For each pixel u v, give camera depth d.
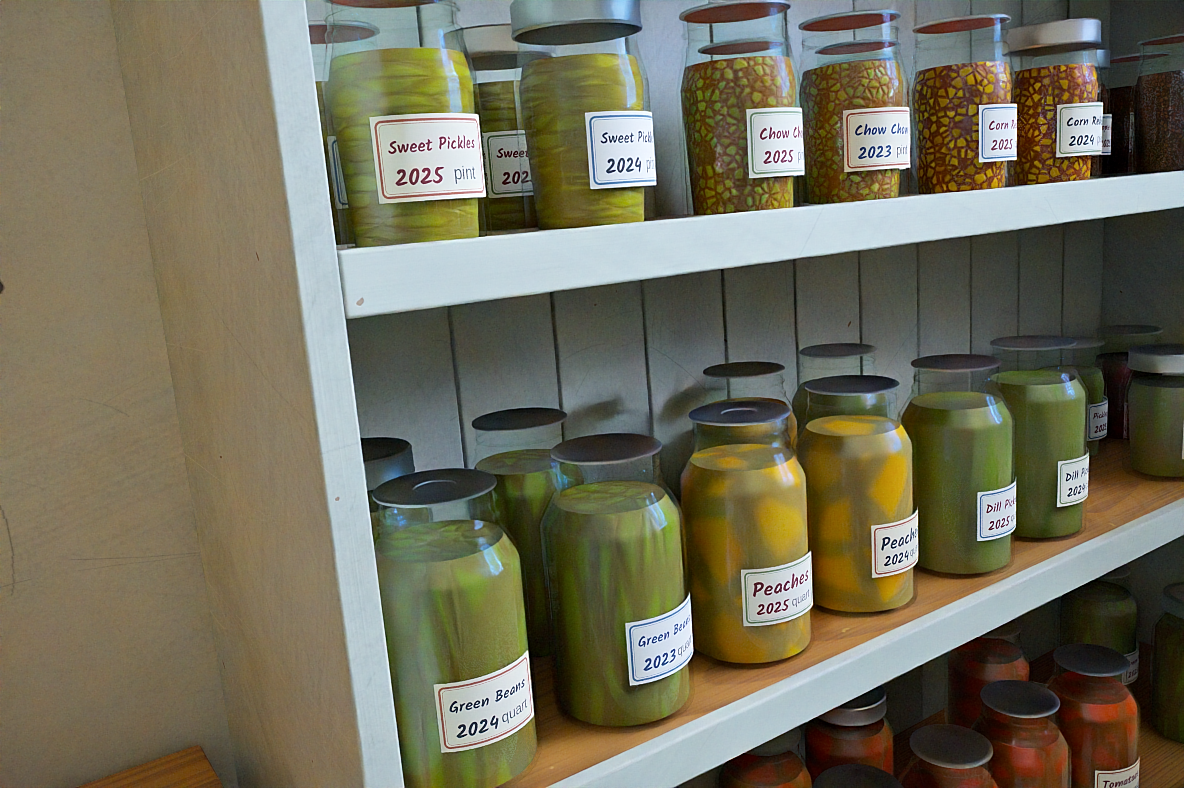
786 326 1.001
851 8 0.997
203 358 0.590
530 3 0.524
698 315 0.933
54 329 0.642
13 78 0.612
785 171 0.600
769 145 0.592
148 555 0.692
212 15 0.451
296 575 0.500
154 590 0.697
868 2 1.009
